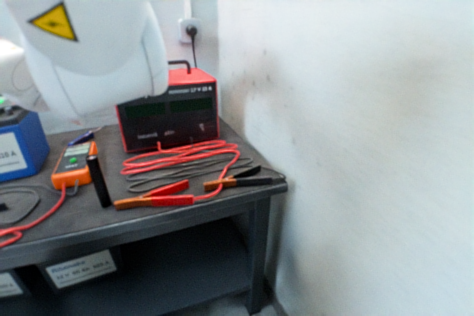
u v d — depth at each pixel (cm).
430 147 31.0
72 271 76.0
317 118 52.1
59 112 16.9
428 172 31.8
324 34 45.2
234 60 87.9
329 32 43.9
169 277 85.2
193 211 54.8
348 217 48.6
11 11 10.9
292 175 65.7
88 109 18.6
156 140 76.2
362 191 44.0
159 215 52.0
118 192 58.3
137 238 56.8
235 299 98.6
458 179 28.0
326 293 60.1
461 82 25.6
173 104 73.0
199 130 80.0
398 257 38.5
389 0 31.6
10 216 49.6
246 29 74.6
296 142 61.1
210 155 73.9
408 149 34.1
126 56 16.5
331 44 44.1
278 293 89.4
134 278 84.4
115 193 57.9
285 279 81.6
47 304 73.2
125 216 51.0
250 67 77.1
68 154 66.6
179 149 77.4
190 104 74.9
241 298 99.0
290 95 59.7
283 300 86.2
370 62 37.3
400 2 30.2
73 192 58.0
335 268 55.2
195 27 87.6
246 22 73.6
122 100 19.9
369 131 40.2
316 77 49.9
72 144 76.4
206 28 95.7
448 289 30.5
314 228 60.6
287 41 56.5
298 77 55.5
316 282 63.8
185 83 71.7
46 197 56.1
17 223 47.9
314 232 60.9
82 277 78.8
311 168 57.3
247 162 69.5
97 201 55.2
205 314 93.0
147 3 15.8
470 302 27.1
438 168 30.4
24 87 41.1
